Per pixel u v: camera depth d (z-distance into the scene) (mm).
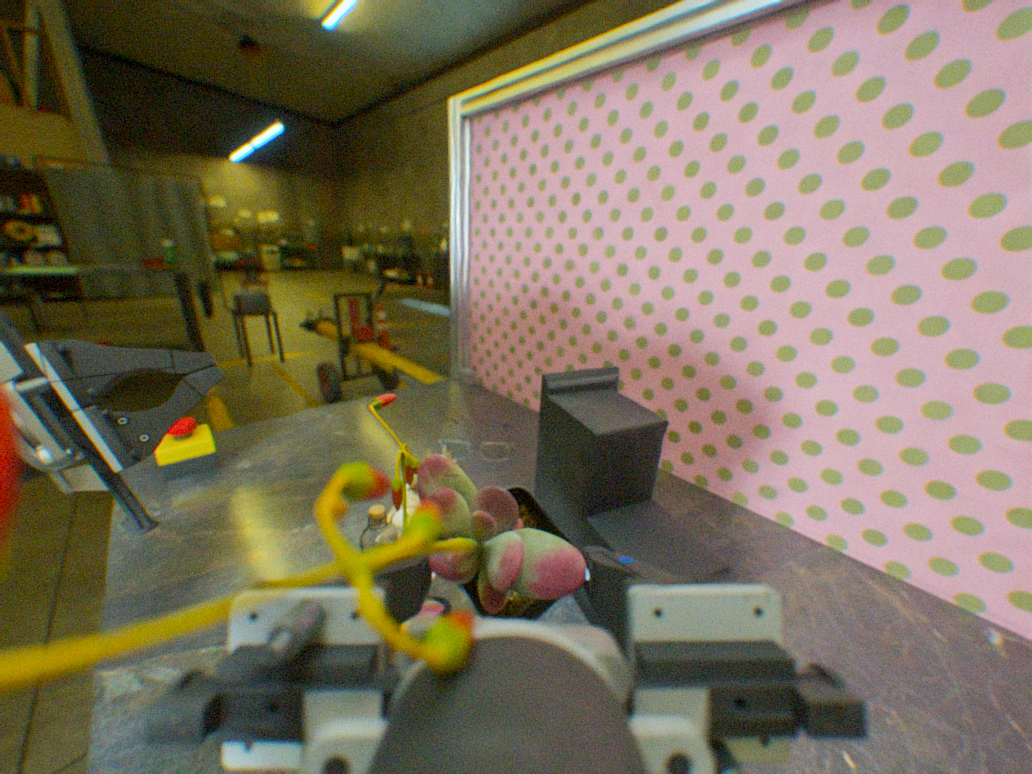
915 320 414
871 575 470
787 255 486
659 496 601
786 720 95
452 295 991
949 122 371
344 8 6387
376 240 11999
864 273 437
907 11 377
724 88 501
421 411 858
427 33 6942
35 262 5442
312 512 525
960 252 382
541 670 70
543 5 5887
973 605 425
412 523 71
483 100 772
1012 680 357
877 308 435
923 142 386
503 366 954
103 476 238
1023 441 376
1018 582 397
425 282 10379
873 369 447
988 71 349
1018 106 342
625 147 614
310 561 446
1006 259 363
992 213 363
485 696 63
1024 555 390
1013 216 355
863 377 455
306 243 12964
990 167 359
